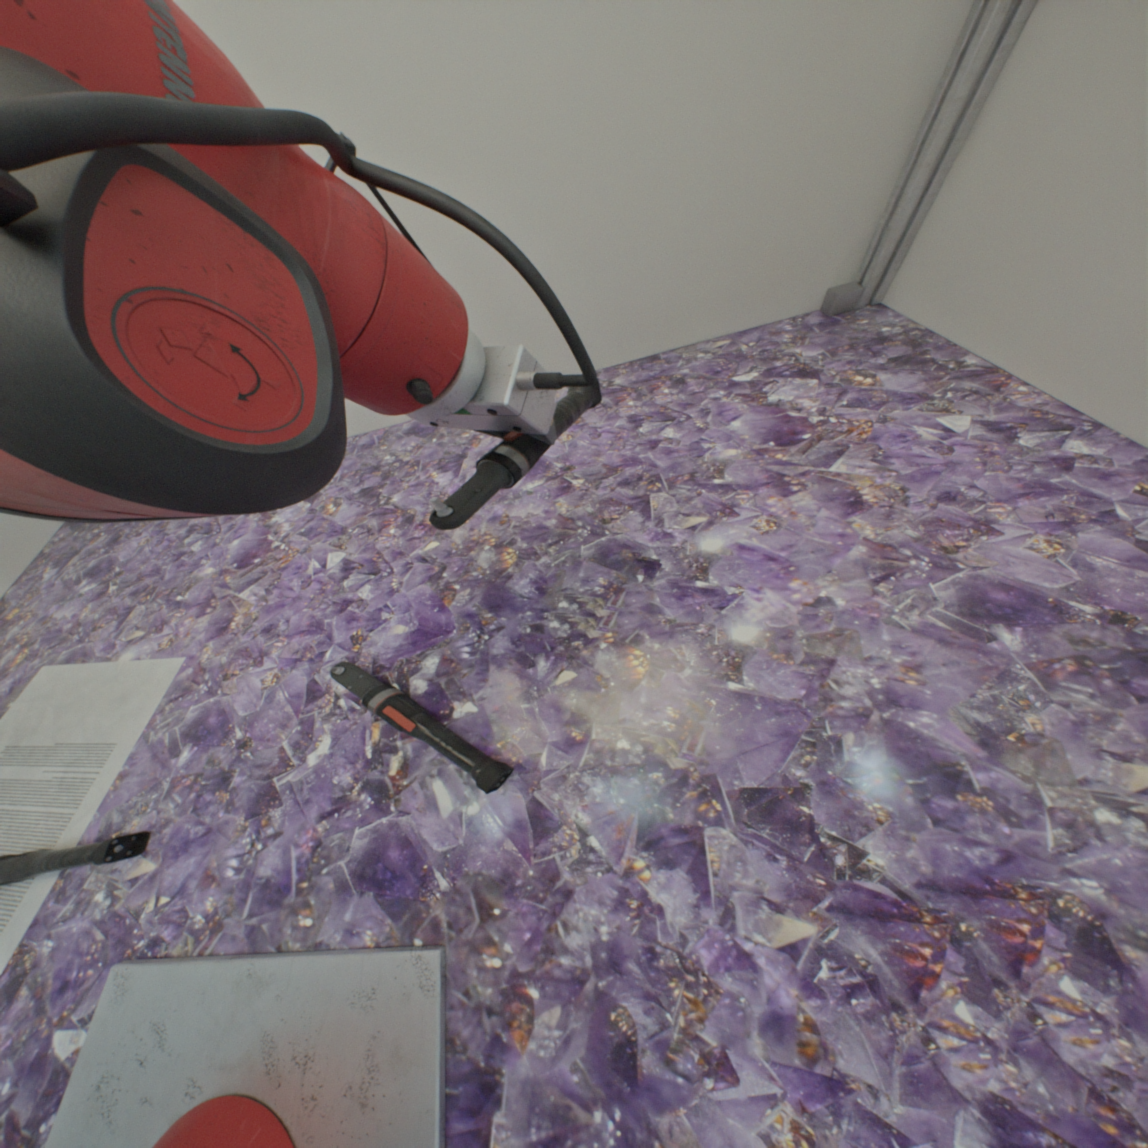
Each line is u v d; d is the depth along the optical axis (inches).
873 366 20.55
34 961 13.53
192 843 14.59
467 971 10.73
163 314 3.25
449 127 15.58
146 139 2.85
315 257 4.75
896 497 15.88
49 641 23.88
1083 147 13.75
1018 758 10.55
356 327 5.58
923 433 17.36
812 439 18.68
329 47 13.52
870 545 14.97
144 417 3.30
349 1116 9.43
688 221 19.46
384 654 17.43
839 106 16.34
